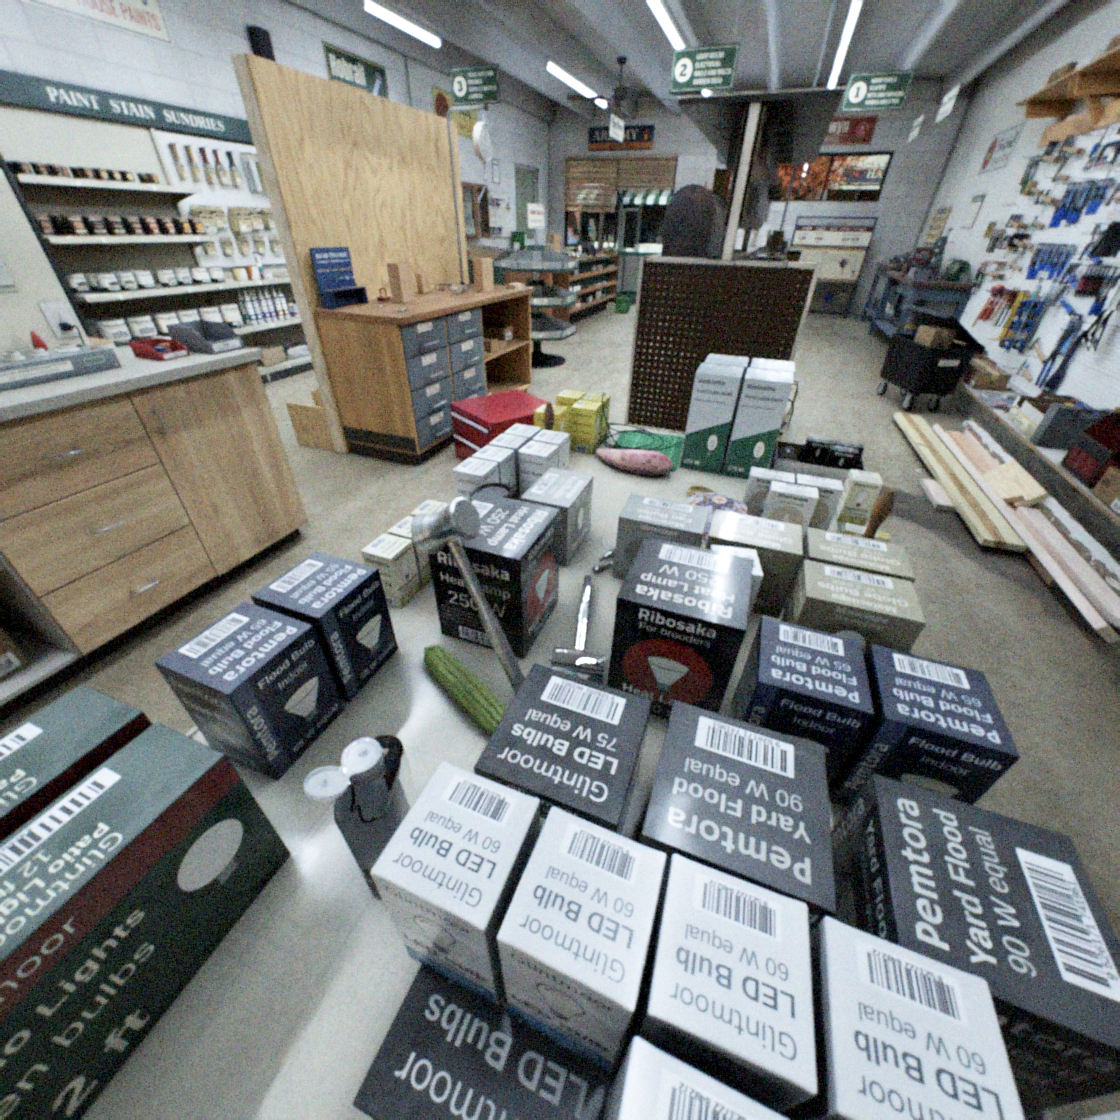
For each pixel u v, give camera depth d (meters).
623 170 9.350
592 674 0.567
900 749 0.420
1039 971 0.270
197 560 1.896
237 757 0.502
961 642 1.888
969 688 0.437
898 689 0.434
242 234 4.533
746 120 1.525
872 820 0.349
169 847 0.321
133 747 0.349
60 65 3.244
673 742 0.385
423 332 2.849
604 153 9.336
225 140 4.259
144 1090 0.318
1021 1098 0.305
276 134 2.378
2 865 0.284
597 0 4.713
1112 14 4.082
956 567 2.312
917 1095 0.167
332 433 3.244
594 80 6.914
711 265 1.694
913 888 0.303
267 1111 0.312
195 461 1.805
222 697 0.423
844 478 1.068
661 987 0.189
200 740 0.530
